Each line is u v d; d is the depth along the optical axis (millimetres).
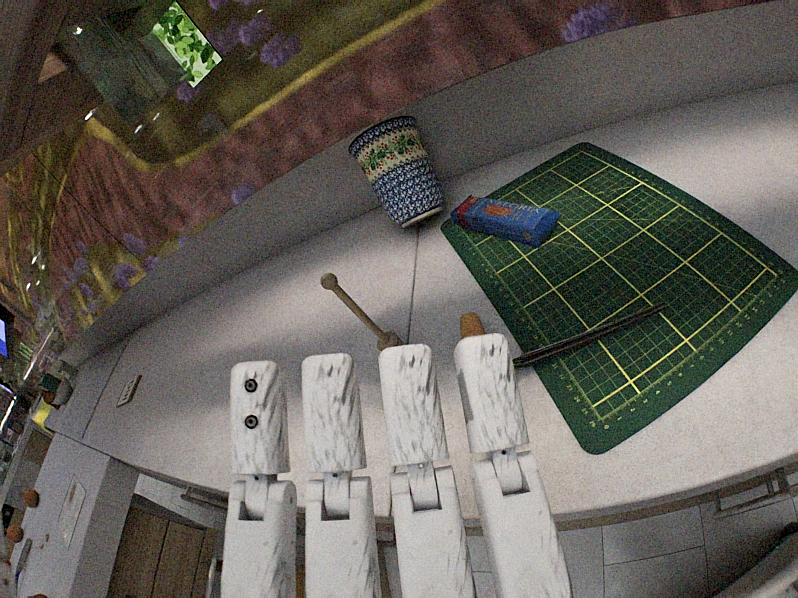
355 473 247
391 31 316
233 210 534
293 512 71
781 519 426
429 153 433
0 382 2101
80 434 694
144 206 539
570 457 179
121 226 583
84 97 292
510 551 55
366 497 68
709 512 577
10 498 1757
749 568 336
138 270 693
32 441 2232
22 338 1369
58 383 1350
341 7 296
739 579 325
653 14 238
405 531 61
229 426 362
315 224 546
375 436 261
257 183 495
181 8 277
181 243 611
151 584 469
